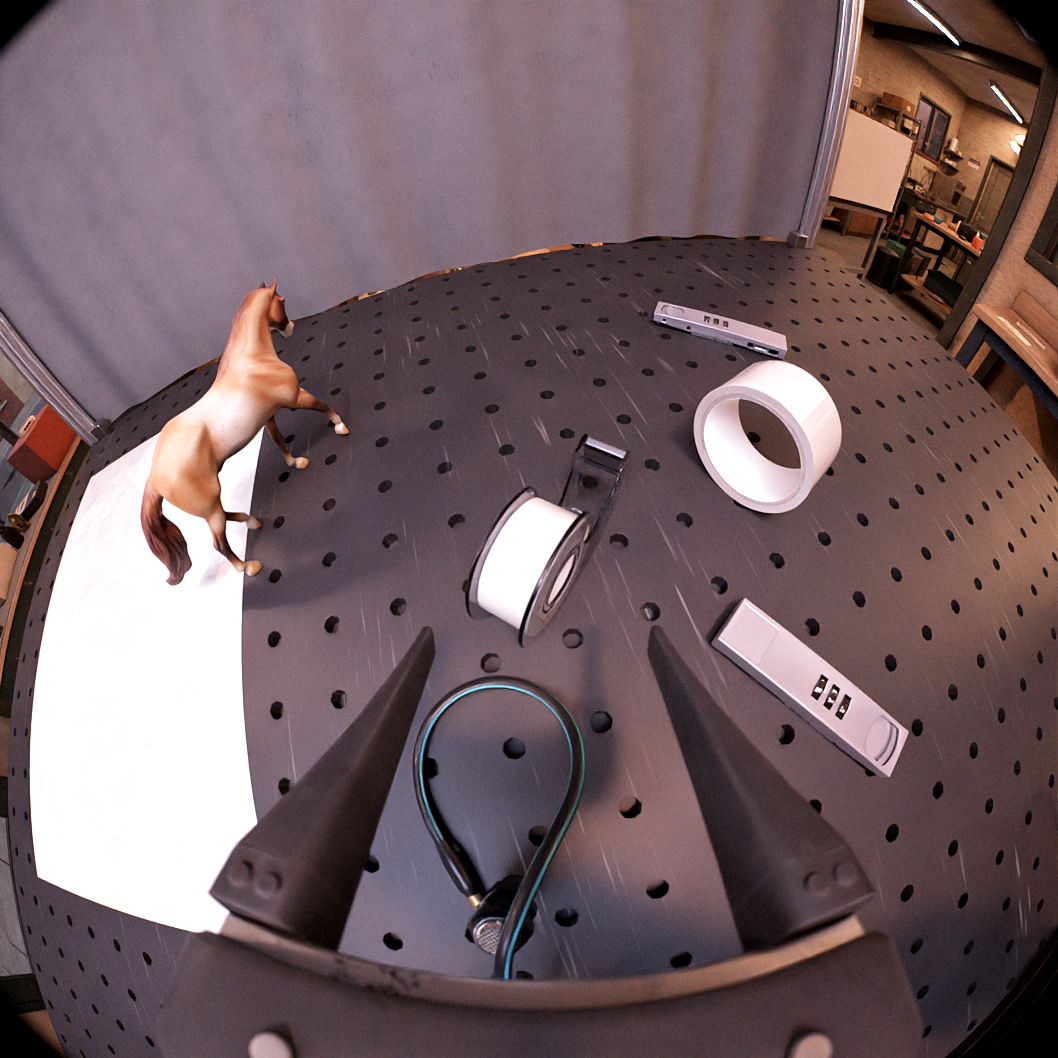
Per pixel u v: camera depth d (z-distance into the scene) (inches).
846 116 11.59
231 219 13.66
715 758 2.87
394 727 3.65
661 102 13.59
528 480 11.44
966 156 69.72
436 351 15.55
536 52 10.69
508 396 13.47
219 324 17.78
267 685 8.82
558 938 5.34
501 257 20.33
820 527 9.61
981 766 4.92
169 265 13.56
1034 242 10.91
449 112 12.61
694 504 10.47
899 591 8.20
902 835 4.88
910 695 6.69
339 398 14.68
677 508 10.46
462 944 5.36
